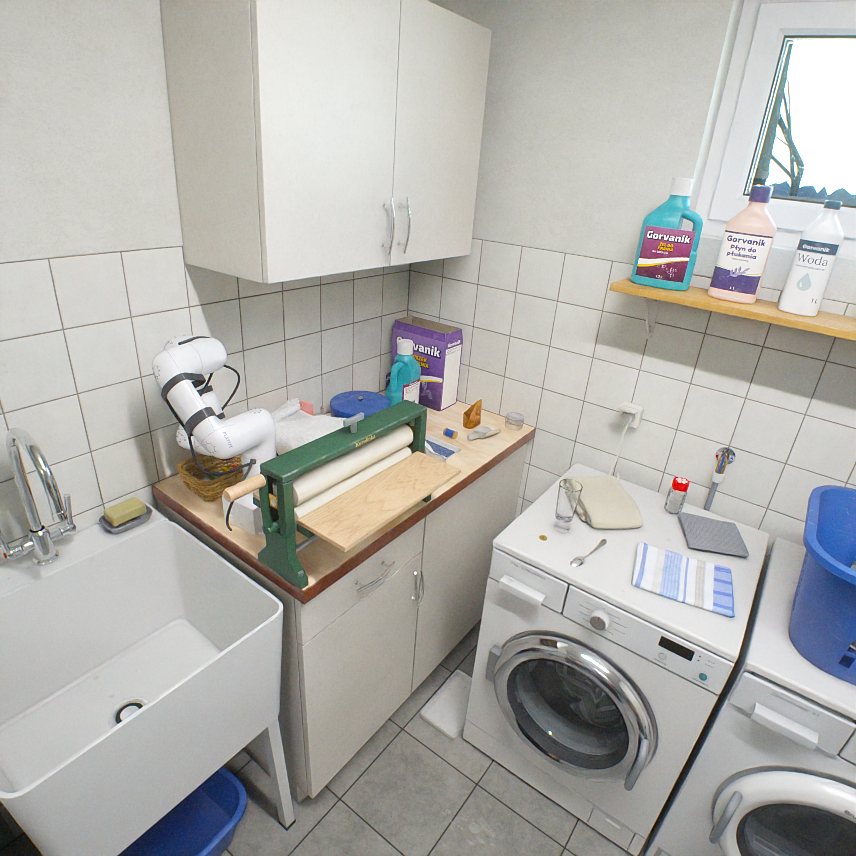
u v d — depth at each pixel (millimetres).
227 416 1550
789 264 1305
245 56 968
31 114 956
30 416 1123
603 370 1687
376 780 1630
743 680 1092
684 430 1594
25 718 1154
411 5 1197
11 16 882
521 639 1417
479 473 1632
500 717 1609
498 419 1944
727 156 1392
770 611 1212
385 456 1290
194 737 1018
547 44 1473
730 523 1495
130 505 1310
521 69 1538
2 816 1336
